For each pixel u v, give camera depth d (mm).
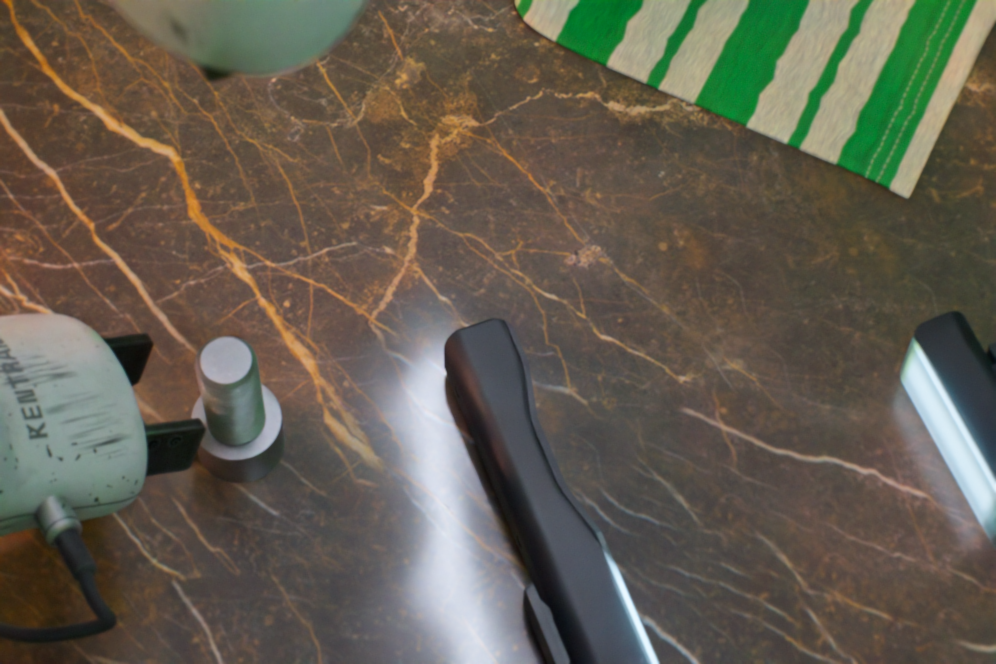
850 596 813
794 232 874
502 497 809
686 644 804
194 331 852
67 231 868
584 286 862
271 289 860
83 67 899
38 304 855
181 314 855
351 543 818
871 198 880
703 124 893
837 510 826
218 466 817
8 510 715
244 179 879
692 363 850
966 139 892
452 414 839
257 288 860
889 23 911
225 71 411
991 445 809
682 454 834
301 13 365
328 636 803
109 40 904
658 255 868
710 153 888
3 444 705
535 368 848
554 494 799
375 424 837
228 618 805
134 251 865
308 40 372
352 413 839
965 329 829
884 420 842
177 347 849
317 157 884
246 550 816
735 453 835
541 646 795
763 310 860
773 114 893
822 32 909
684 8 912
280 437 819
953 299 863
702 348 852
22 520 723
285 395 841
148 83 896
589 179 882
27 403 722
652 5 913
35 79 896
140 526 819
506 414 811
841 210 878
